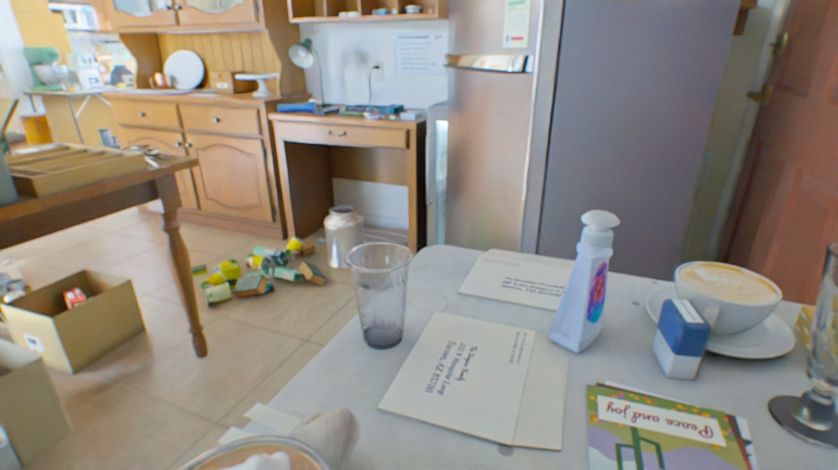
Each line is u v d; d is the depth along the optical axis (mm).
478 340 537
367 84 2549
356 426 368
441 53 2314
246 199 2645
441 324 569
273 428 419
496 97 1129
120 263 2400
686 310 472
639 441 399
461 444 401
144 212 3093
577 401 449
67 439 1318
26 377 1207
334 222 2260
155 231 2819
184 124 2623
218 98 2441
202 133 2613
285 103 2514
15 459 1210
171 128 2698
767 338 522
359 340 545
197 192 2817
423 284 673
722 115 1629
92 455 1266
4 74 3748
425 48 2337
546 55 966
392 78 2476
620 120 1094
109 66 6567
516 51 1024
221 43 2816
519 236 1140
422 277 693
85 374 1582
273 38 2392
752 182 1410
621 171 1156
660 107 1118
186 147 2695
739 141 1545
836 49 991
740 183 1520
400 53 2400
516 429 412
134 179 1237
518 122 1062
